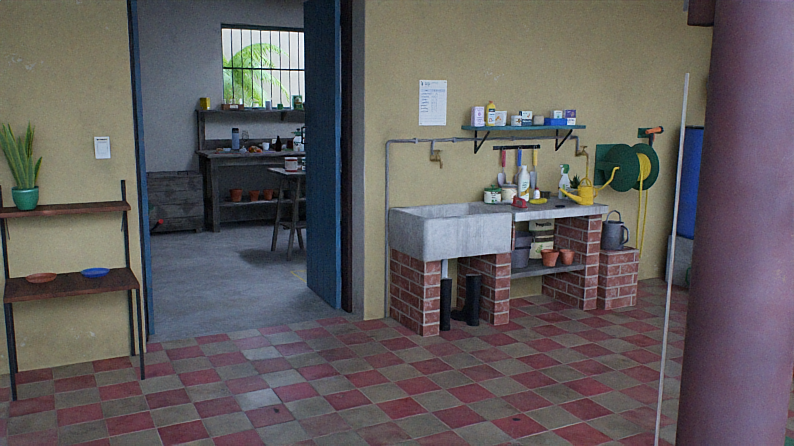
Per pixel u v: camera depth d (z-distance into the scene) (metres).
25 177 3.491
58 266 3.794
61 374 3.759
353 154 4.665
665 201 5.830
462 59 4.722
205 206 8.029
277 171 6.438
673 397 3.545
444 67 4.670
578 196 4.817
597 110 5.333
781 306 1.255
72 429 3.144
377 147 4.543
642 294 5.402
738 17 1.211
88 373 3.775
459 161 4.846
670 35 5.545
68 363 3.901
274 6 8.179
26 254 3.713
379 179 4.589
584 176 5.383
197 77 7.918
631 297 5.082
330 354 4.086
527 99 5.020
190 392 3.546
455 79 4.723
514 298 5.262
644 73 5.487
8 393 3.514
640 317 4.833
